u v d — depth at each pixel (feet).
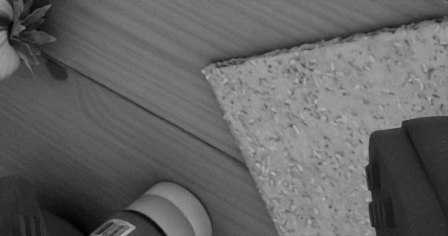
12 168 1.762
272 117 1.305
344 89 1.213
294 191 1.345
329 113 1.245
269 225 1.437
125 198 1.607
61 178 1.687
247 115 1.331
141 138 1.513
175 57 1.388
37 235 0.378
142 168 1.545
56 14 1.495
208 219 1.503
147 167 1.537
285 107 1.283
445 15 1.105
